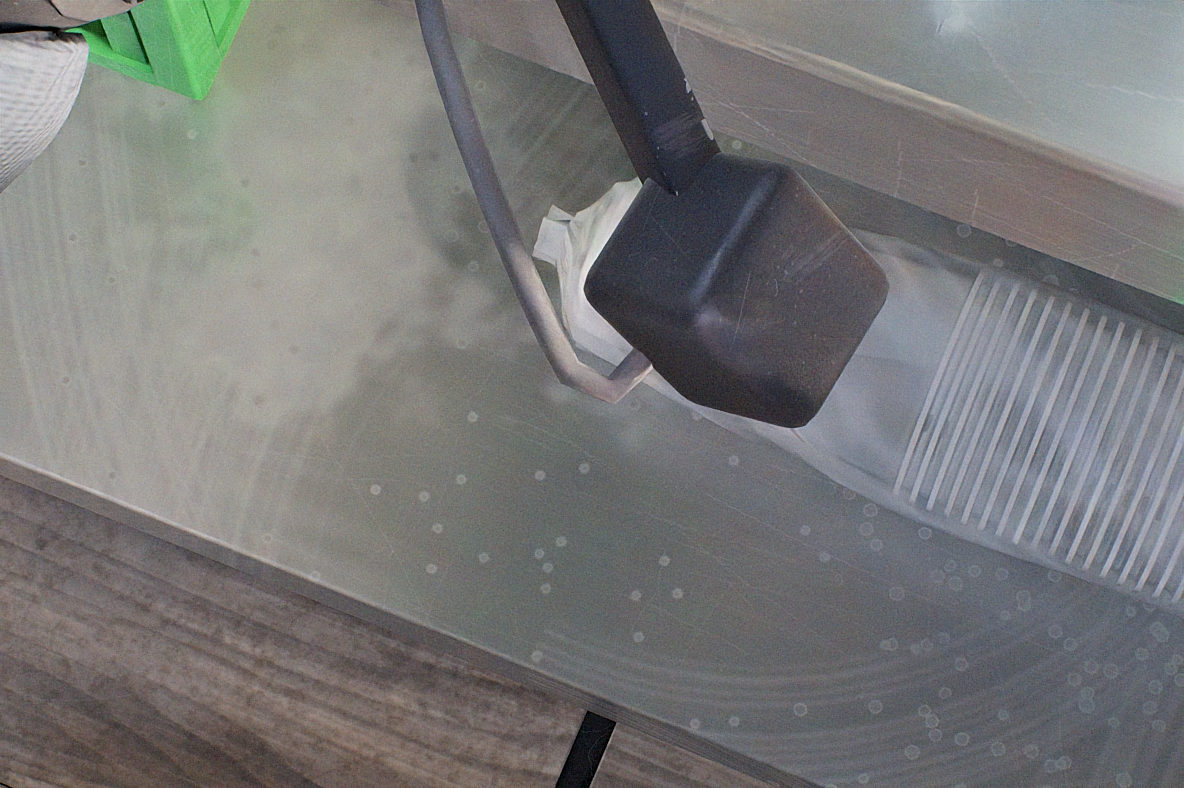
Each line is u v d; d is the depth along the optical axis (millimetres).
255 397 1207
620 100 374
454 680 1378
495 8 560
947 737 1164
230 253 1225
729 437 1200
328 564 1187
